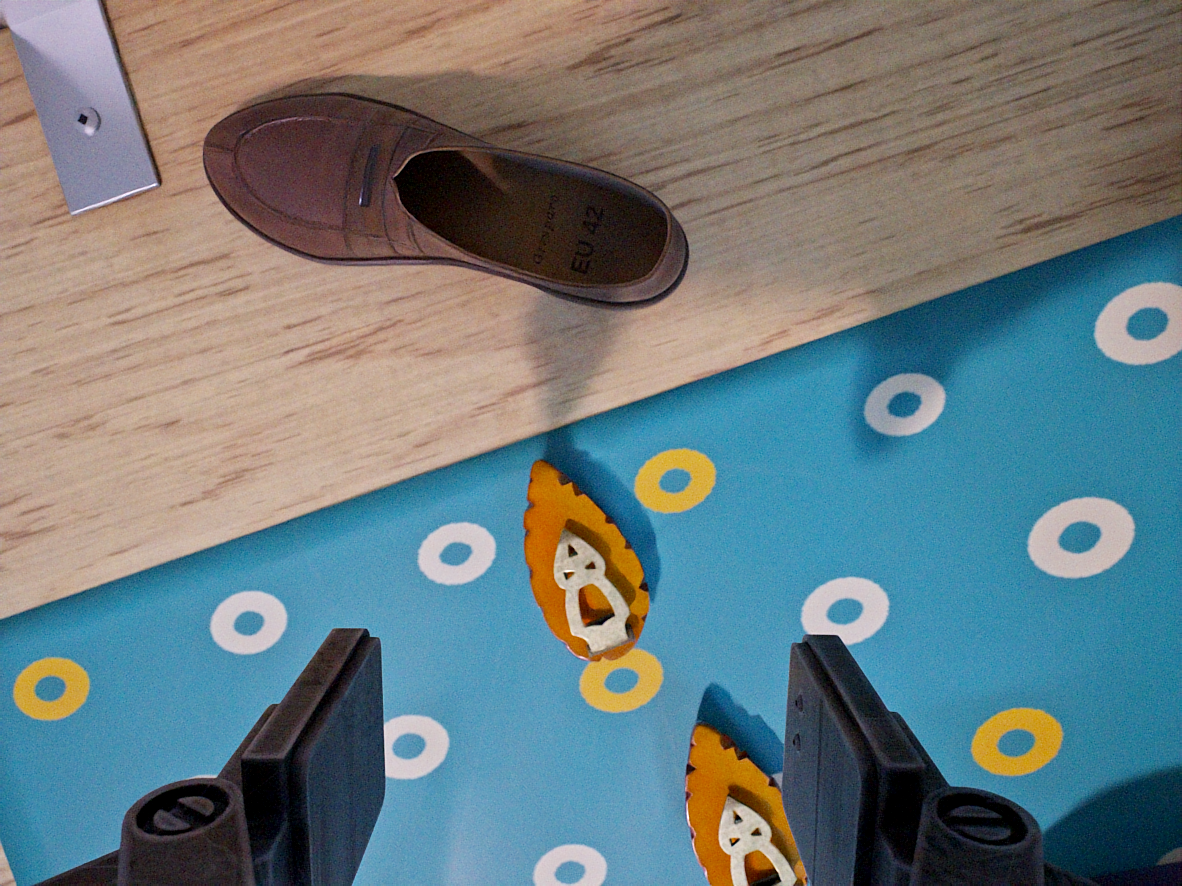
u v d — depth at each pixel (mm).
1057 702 207
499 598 216
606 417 210
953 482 205
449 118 209
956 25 199
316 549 218
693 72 204
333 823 114
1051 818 209
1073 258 200
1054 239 200
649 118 205
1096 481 203
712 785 205
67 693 226
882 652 209
